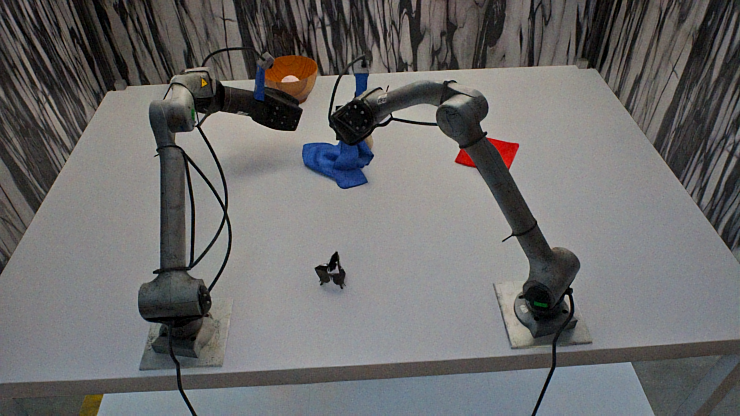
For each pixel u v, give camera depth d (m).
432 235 1.220
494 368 1.035
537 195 1.313
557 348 0.996
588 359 1.034
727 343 1.007
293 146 1.485
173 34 1.645
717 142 1.188
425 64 1.764
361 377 1.030
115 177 1.402
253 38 1.669
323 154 1.423
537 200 1.299
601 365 1.611
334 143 1.491
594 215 1.256
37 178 1.320
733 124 1.133
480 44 1.725
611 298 1.077
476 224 1.243
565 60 1.780
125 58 1.689
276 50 1.701
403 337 1.022
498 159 0.908
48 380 0.967
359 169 1.397
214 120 1.591
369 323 1.048
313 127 1.551
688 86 1.282
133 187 1.370
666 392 1.782
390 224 1.250
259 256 1.184
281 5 1.603
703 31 1.212
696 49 1.242
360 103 1.020
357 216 1.272
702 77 1.227
